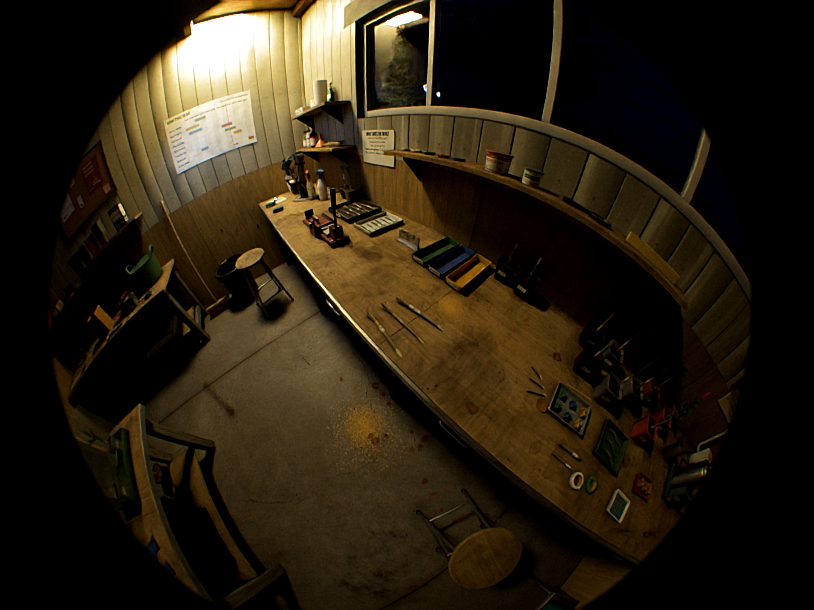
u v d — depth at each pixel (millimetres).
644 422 296
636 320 446
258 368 1388
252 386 1280
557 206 446
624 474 248
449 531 705
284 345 1549
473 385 541
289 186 1663
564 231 582
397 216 1232
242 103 840
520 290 751
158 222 891
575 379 524
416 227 1134
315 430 1131
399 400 1286
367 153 1136
